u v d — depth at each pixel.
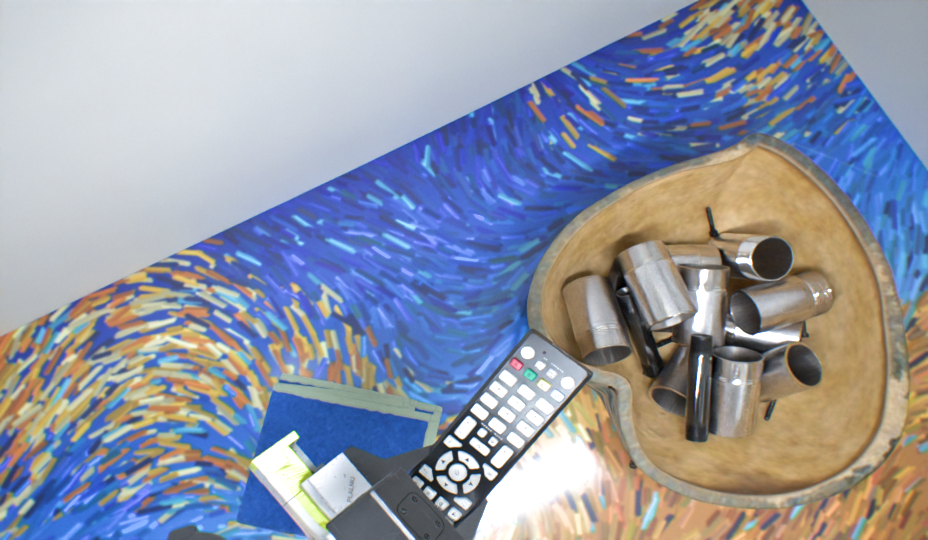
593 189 0.942
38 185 0.654
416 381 0.901
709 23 0.979
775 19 0.980
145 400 0.900
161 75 0.593
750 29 0.977
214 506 0.878
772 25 0.978
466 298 0.919
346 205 0.941
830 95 0.961
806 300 0.805
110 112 0.607
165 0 0.520
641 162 0.947
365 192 0.943
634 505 0.875
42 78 0.533
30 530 0.875
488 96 0.940
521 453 0.559
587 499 0.876
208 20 0.560
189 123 0.675
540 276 0.762
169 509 0.878
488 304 0.917
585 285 0.810
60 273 0.833
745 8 0.983
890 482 0.877
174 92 0.622
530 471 0.882
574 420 0.892
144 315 0.918
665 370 0.837
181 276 0.926
